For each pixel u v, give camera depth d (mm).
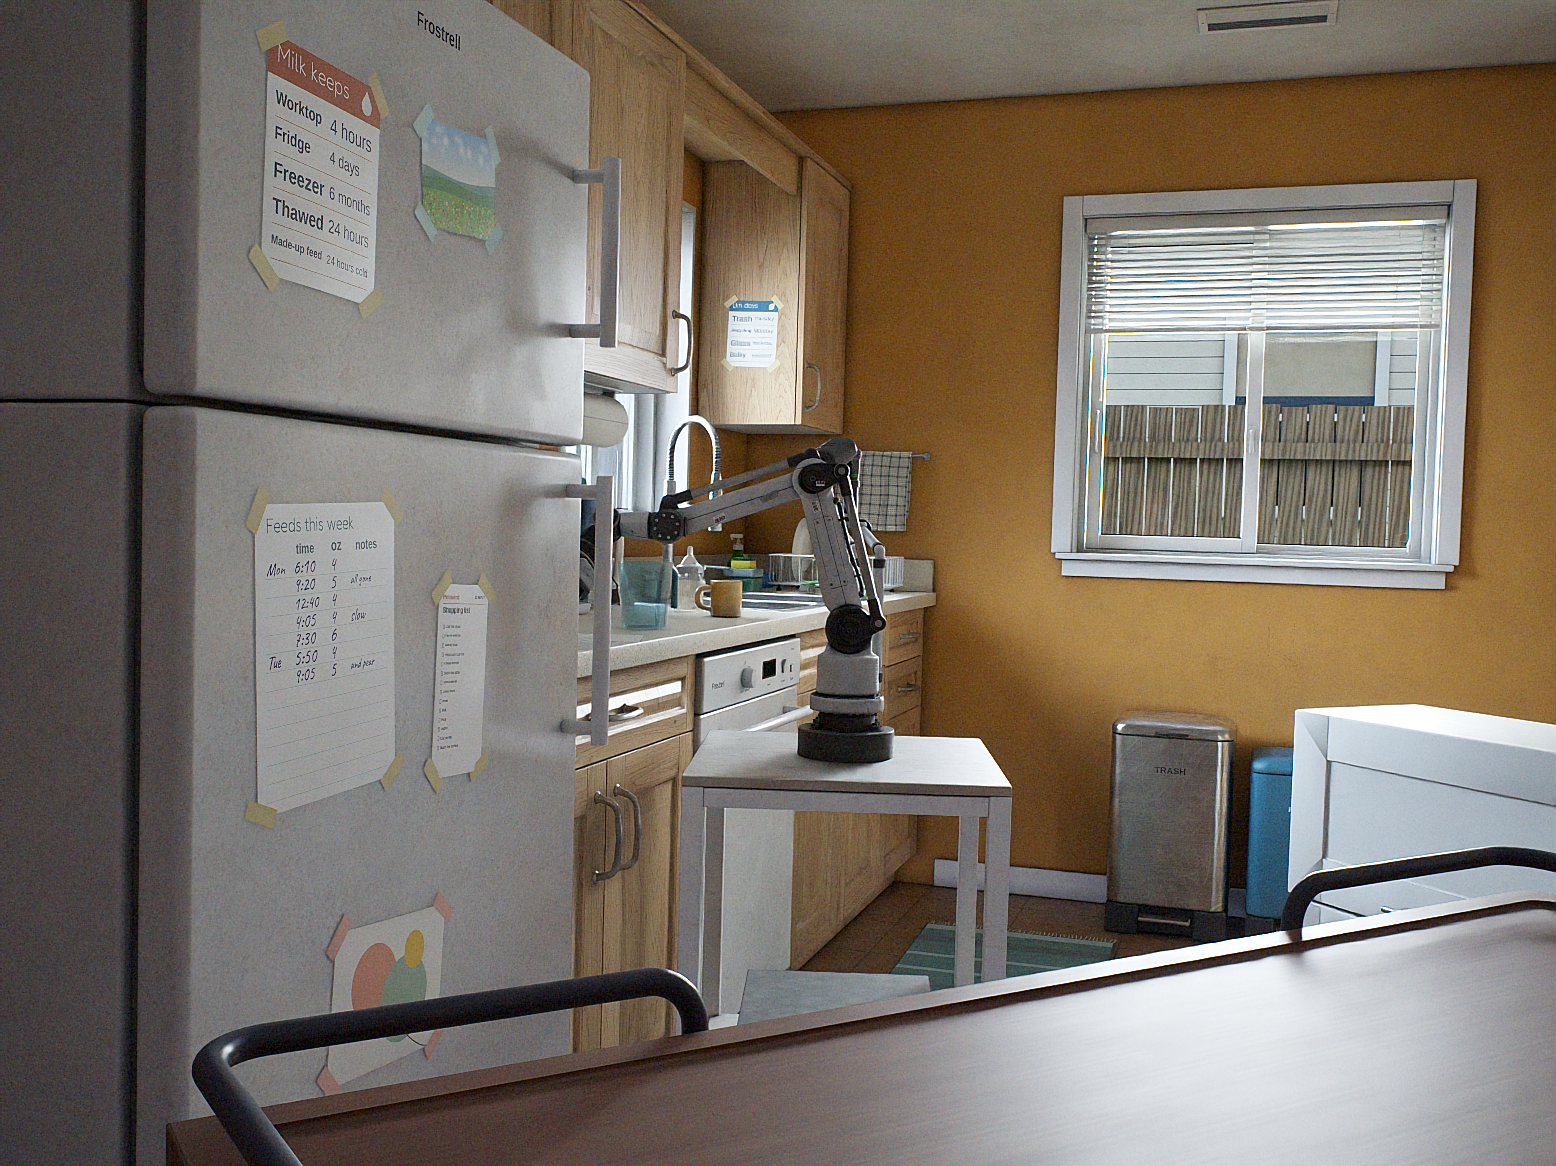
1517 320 4021
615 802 2319
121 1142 1248
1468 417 4066
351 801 1437
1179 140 4282
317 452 1364
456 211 1572
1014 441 4458
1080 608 4412
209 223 1214
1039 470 4437
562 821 1880
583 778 2281
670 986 1000
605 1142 839
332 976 1419
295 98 1310
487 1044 1716
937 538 4541
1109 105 4340
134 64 1214
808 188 4181
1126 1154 842
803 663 3368
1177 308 4328
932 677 4559
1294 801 2996
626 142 3005
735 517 2412
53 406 1242
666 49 3179
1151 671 4353
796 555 4334
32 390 1248
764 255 4220
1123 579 4370
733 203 4244
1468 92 4041
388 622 1483
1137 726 4056
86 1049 1251
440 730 1585
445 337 1568
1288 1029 1064
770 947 3176
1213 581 4290
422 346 1526
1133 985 1158
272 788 1317
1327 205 4149
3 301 1254
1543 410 4008
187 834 1220
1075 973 1168
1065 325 4384
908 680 4401
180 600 1209
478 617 1651
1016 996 1117
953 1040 1022
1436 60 3985
